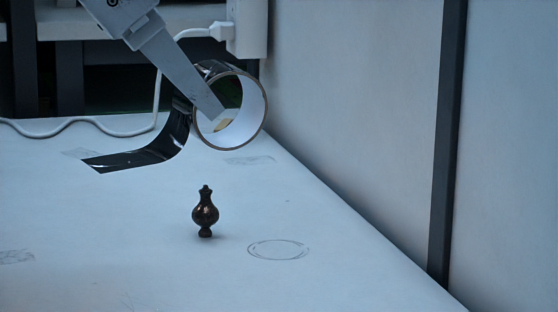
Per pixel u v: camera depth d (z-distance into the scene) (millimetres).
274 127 1939
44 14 2028
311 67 1754
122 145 1823
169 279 1337
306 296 1306
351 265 1396
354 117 1608
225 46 2118
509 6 1197
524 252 1203
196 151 1807
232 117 2001
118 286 1314
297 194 1634
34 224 1487
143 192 1618
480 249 1292
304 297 1304
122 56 2061
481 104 1266
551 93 1134
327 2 1673
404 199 1472
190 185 1653
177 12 2099
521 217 1204
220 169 1727
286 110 1876
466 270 1327
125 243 1437
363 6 1552
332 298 1304
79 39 1991
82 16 2026
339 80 1651
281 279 1349
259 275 1358
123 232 1472
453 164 1330
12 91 2010
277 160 1779
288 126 1872
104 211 1541
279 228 1505
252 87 1007
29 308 1253
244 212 1556
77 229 1476
